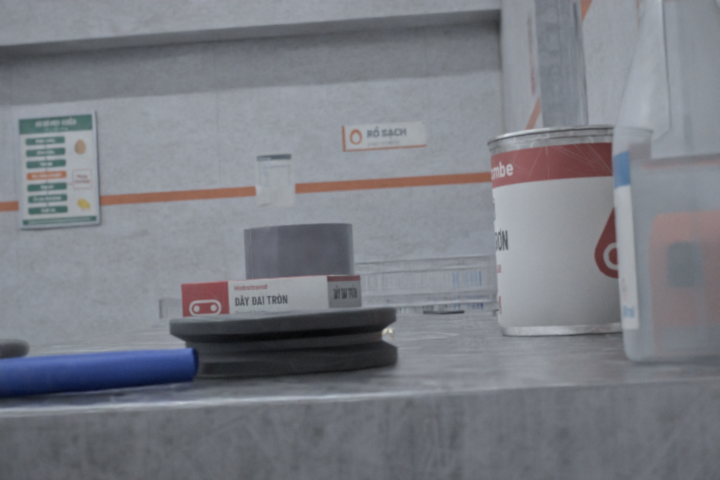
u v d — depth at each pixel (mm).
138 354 516
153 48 6661
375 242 6523
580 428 398
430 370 501
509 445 400
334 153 6559
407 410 403
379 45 6560
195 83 6635
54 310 6653
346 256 1183
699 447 395
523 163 760
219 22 6330
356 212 6538
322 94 6576
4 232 6692
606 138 749
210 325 523
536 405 399
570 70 3773
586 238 744
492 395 401
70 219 6650
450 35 6531
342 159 6554
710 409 395
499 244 786
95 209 6641
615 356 524
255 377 515
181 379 477
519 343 679
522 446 399
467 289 4086
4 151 6709
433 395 403
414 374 483
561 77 3775
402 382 445
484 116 6500
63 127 6672
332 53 6579
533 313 756
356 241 6532
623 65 1990
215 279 6587
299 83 6588
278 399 406
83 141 6660
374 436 403
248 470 406
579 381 407
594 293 742
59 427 412
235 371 518
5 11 6427
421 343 743
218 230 6595
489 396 401
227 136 6610
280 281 1138
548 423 399
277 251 1159
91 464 411
